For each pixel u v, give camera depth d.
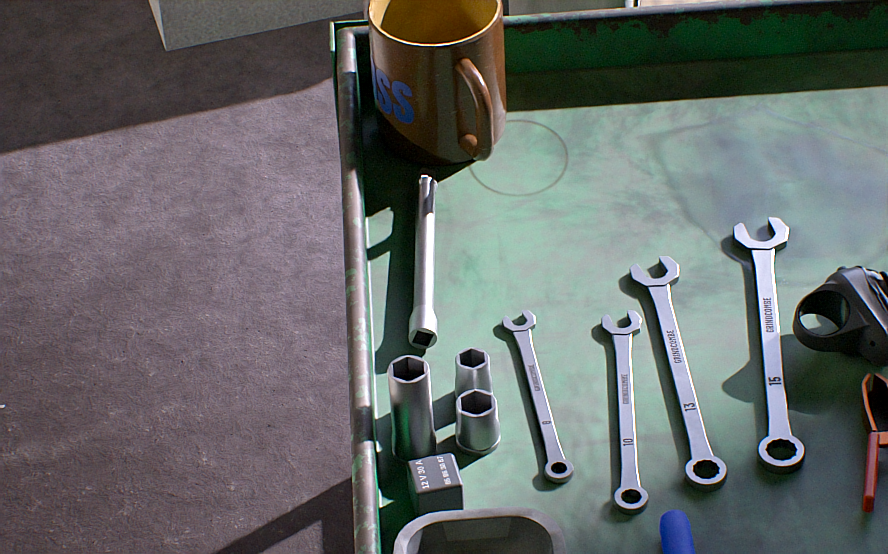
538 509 1.319
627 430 1.354
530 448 1.352
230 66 2.964
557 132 1.555
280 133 2.864
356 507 1.272
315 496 2.438
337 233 2.729
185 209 2.771
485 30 1.479
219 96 2.921
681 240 1.474
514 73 1.600
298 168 2.816
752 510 1.312
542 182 1.519
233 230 2.740
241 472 2.466
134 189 2.800
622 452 1.342
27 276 2.698
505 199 1.509
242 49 2.988
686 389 1.375
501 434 1.361
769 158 1.527
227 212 2.764
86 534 2.413
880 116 1.553
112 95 2.931
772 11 1.579
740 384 1.382
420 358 1.318
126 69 2.968
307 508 2.426
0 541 2.411
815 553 1.288
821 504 1.313
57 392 2.562
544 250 1.473
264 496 2.441
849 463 1.334
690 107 1.568
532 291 1.446
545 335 1.418
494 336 1.420
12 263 2.715
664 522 1.289
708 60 1.602
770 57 1.602
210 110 2.902
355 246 1.420
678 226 1.484
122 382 2.569
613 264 1.461
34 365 2.593
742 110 1.563
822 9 1.580
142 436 2.509
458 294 1.447
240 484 2.454
